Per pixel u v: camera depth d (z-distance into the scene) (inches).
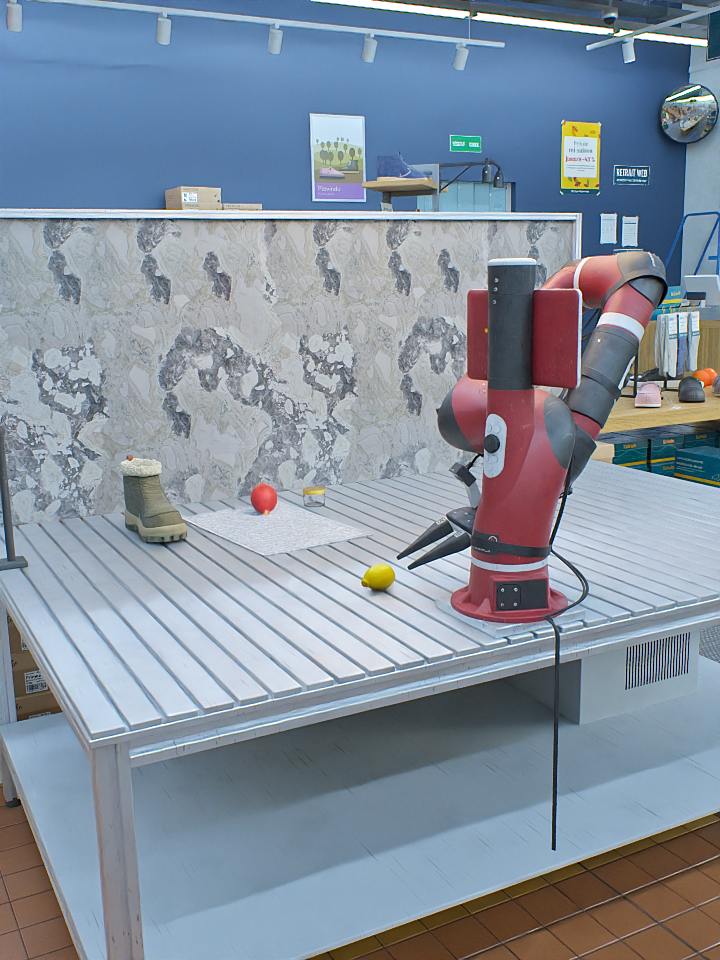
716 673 109.81
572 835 79.09
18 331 97.54
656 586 76.80
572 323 64.14
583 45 396.15
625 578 78.95
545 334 65.87
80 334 100.29
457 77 372.06
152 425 105.30
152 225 101.70
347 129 354.42
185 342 105.39
